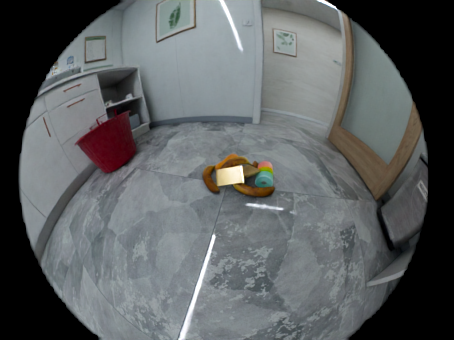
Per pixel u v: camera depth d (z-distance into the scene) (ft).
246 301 0.475
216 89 2.964
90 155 1.162
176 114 3.881
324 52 1.864
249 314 0.381
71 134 0.839
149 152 2.233
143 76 2.642
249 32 1.298
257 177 1.249
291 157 1.878
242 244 0.856
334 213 0.934
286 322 0.251
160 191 1.338
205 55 2.103
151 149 2.347
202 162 1.794
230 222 1.027
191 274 0.653
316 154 2.013
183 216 1.077
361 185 1.189
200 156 1.938
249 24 1.050
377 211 0.653
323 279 0.448
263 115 4.882
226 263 0.734
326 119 4.983
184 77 2.743
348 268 0.396
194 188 1.373
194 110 3.655
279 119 4.423
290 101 5.223
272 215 1.052
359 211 0.829
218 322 0.336
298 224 0.935
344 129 1.931
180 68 2.486
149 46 1.624
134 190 1.347
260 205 1.156
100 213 0.970
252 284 0.582
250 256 0.768
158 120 4.201
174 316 0.337
